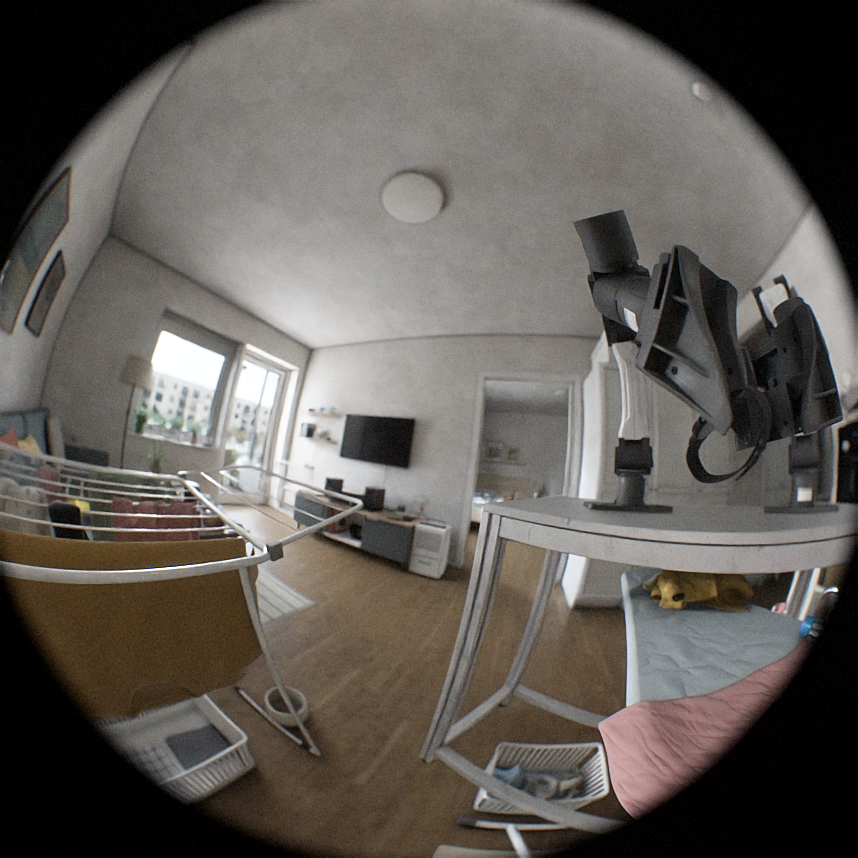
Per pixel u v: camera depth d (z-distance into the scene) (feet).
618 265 0.524
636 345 0.467
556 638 3.555
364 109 1.792
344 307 8.308
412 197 3.632
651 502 4.444
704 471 0.350
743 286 2.160
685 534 0.585
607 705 1.401
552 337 8.074
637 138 1.143
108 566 0.327
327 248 5.351
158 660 0.341
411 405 9.597
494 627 4.213
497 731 1.478
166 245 3.809
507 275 5.723
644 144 1.169
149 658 0.302
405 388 9.840
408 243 5.132
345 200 3.843
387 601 5.051
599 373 5.568
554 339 8.034
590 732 1.025
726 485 3.430
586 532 0.953
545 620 4.329
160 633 0.430
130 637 0.273
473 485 8.174
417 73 1.144
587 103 1.002
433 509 8.504
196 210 3.094
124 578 0.321
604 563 4.638
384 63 0.936
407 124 2.129
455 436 8.738
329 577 5.675
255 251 5.155
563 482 17.524
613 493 4.952
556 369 7.844
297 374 11.869
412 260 5.734
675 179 1.391
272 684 1.786
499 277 5.870
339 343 11.504
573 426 7.428
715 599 0.466
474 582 1.315
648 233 2.868
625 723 0.167
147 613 0.414
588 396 6.671
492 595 1.287
